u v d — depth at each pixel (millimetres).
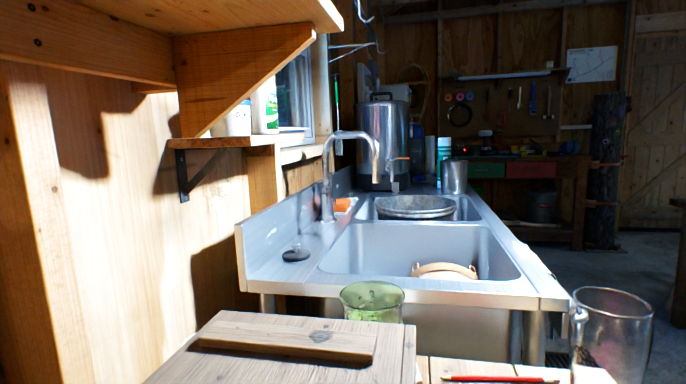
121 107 568
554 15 3625
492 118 3824
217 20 460
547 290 641
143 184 613
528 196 3590
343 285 698
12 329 389
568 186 3866
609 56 3583
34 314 378
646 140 3633
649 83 3561
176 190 696
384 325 396
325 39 1486
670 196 3689
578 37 3613
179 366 339
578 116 3733
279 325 405
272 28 489
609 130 3104
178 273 701
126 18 438
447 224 1102
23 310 380
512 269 781
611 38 3555
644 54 3513
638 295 2430
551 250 3355
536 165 3232
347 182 1781
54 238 378
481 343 710
